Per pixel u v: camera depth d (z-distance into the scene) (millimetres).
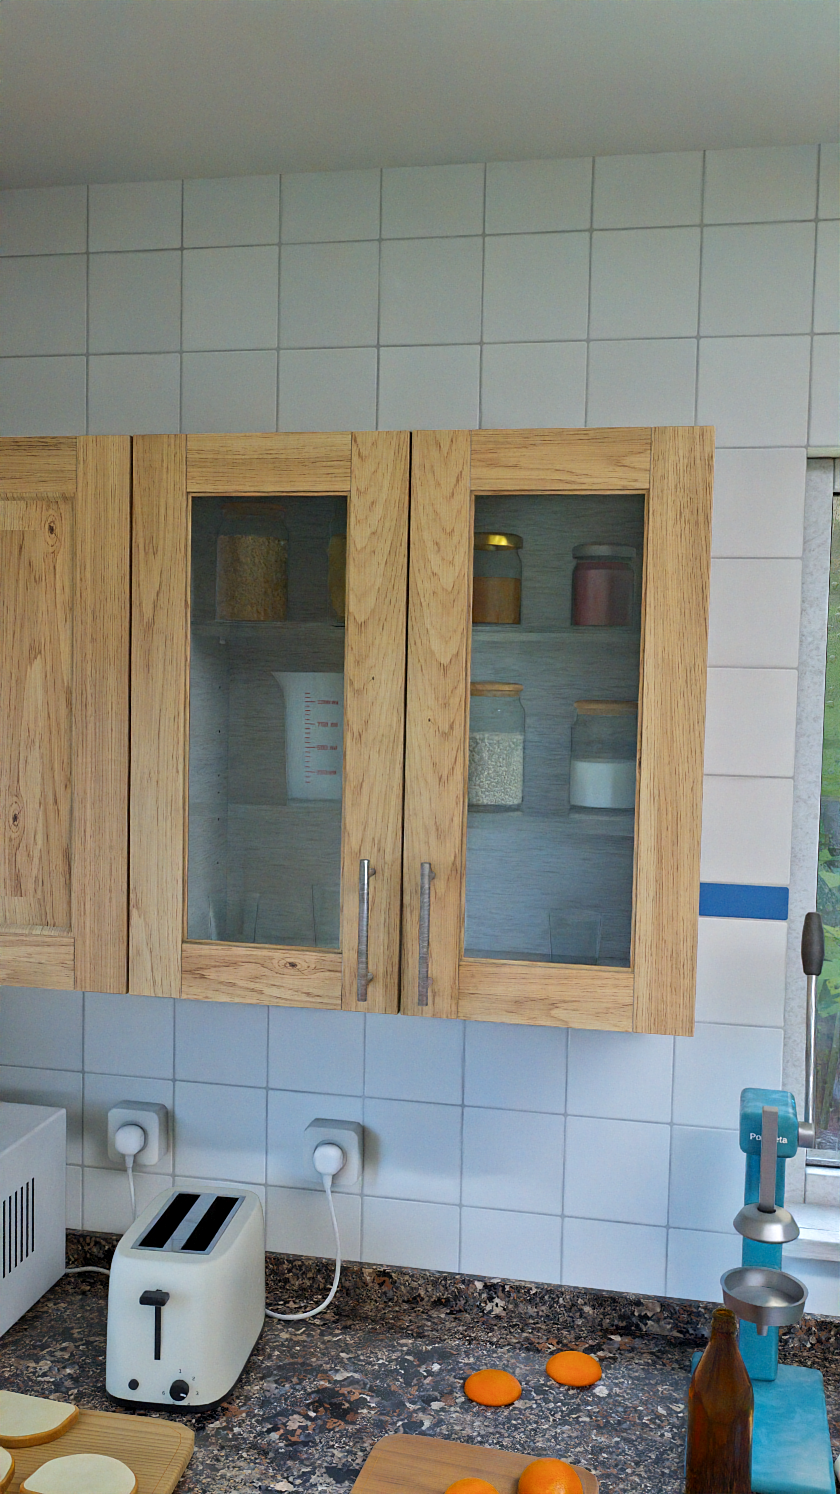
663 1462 1519
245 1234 1695
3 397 1948
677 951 1466
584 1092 1832
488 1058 1857
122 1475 1421
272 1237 1938
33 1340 1761
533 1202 1856
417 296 1815
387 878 1529
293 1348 1755
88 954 1610
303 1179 1923
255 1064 1928
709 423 1747
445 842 1512
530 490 1474
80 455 1575
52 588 1597
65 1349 1740
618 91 1560
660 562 1446
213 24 1417
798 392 1722
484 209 1790
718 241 1731
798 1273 1787
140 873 1590
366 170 1820
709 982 1789
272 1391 1650
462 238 1798
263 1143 1932
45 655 1602
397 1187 1895
